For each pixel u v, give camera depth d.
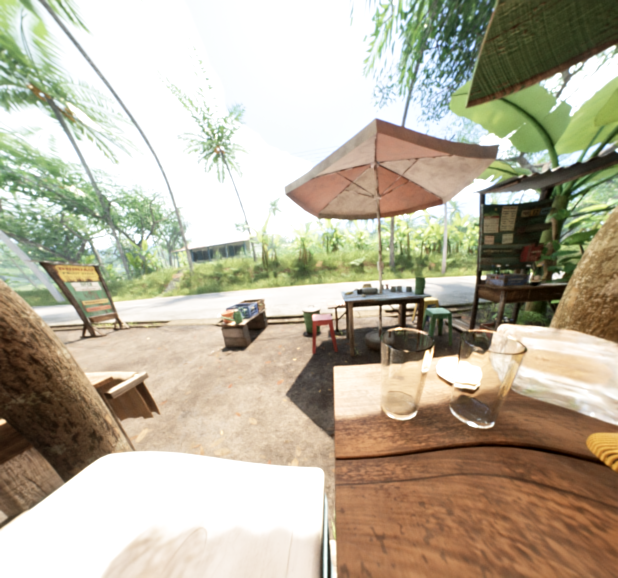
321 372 1.705
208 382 1.576
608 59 8.540
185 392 1.404
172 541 0.217
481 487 0.121
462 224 13.769
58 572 0.227
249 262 12.426
